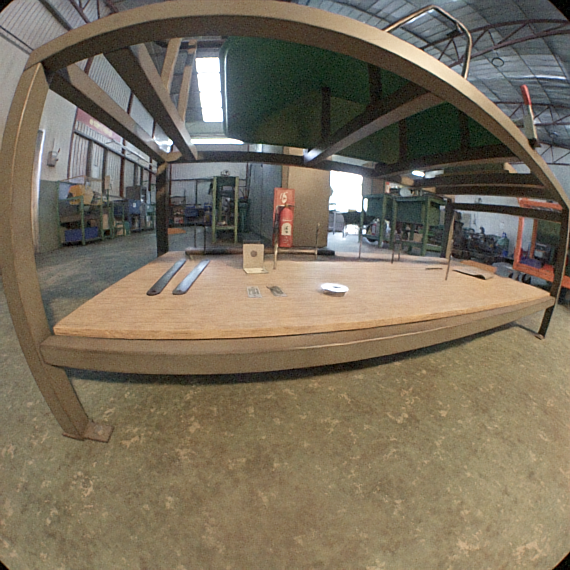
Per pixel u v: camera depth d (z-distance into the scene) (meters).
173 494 0.191
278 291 0.395
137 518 0.142
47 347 0.182
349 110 0.686
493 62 1.584
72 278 1.069
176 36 0.140
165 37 0.136
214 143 9.561
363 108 0.681
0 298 0.635
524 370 0.382
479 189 0.728
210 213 5.209
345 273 0.563
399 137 0.698
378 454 0.265
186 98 0.479
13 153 0.106
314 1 2.389
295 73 0.440
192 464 0.242
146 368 0.217
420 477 0.212
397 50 0.158
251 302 0.341
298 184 2.091
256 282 0.448
